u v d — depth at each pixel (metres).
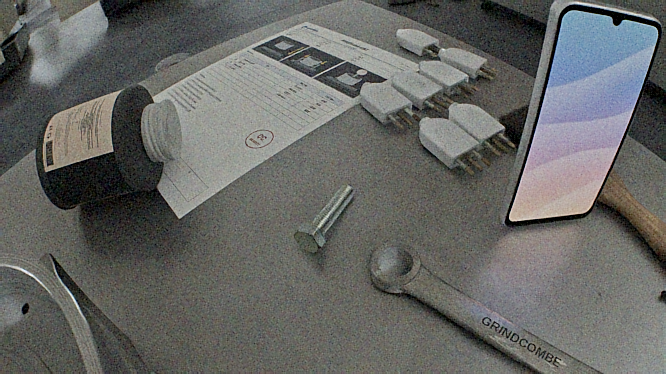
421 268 0.252
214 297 0.246
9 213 0.291
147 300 0.241
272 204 0.299
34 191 0.313
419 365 0.219
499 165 0.328
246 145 0.345
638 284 0.248
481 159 0.323
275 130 0.358
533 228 0.284
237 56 0.465
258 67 0.441
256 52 0.469
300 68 0.435
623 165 0.333
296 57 0.454
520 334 0.221
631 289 0.246
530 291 0.249
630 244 0.272
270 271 0.260
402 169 0.324
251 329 0.232
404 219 0.290
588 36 0.173
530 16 2.221
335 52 0.459
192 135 0.358
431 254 0.270
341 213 0.294
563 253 0.269
